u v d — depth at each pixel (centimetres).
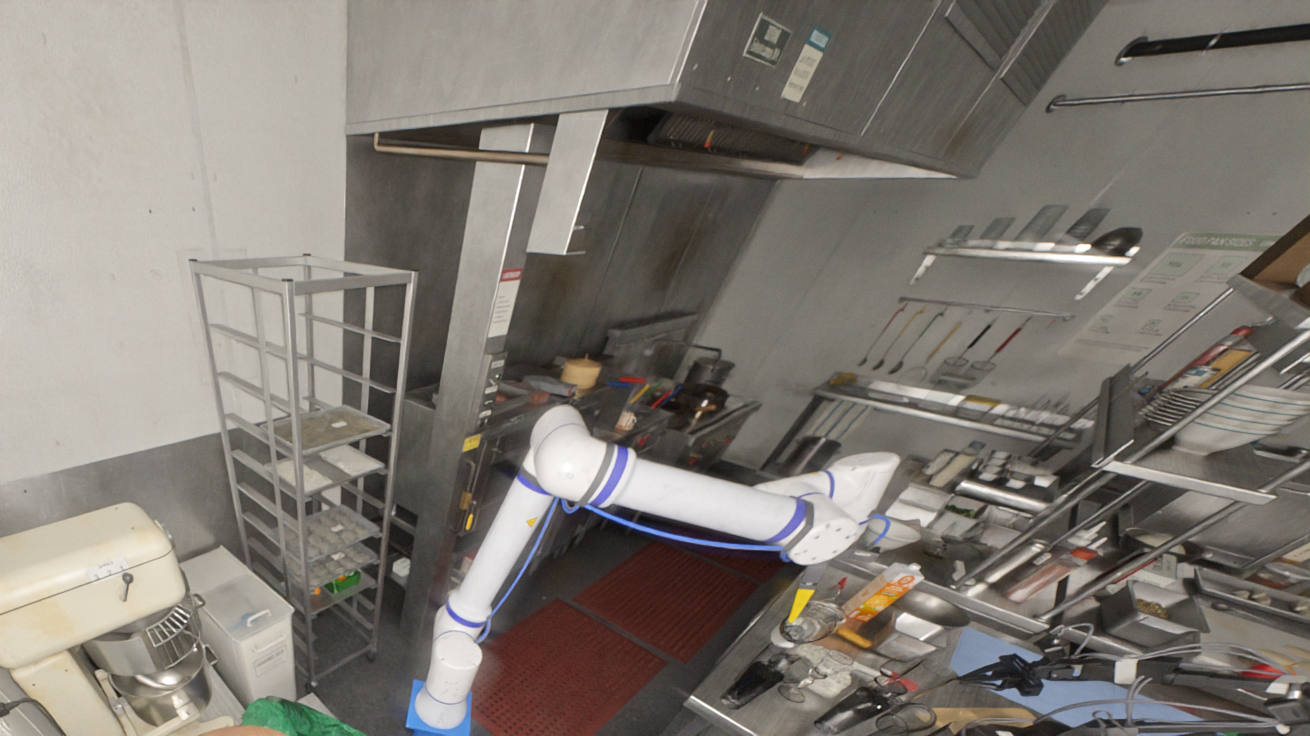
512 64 107.3
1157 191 245.7
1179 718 131.8
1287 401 121.6
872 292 333.1
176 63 117.0
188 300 150.1
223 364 169.4
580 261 256.5
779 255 359.7
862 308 339.8
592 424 249.4
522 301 246.9
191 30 115.2
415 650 273.1
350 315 189.0
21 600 84.9
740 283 383.3
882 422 357.2
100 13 105.0
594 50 95.7
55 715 108.1
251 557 236.5
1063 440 280.5
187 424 174.6
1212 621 155.1
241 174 138.9
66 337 136.4
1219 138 229.5
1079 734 111.0
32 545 90.5
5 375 132.9
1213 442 132.2
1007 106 230.7
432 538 218.9
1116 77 241.1
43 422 145.6
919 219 304.9
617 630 288.8
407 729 232.4
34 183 114.3
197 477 190.2
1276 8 209.7
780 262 360.9
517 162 118.0
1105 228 260.3
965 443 331.1
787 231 351.1
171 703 126.1
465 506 199.1
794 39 102.2
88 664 213.1
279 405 140.0
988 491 215.9
